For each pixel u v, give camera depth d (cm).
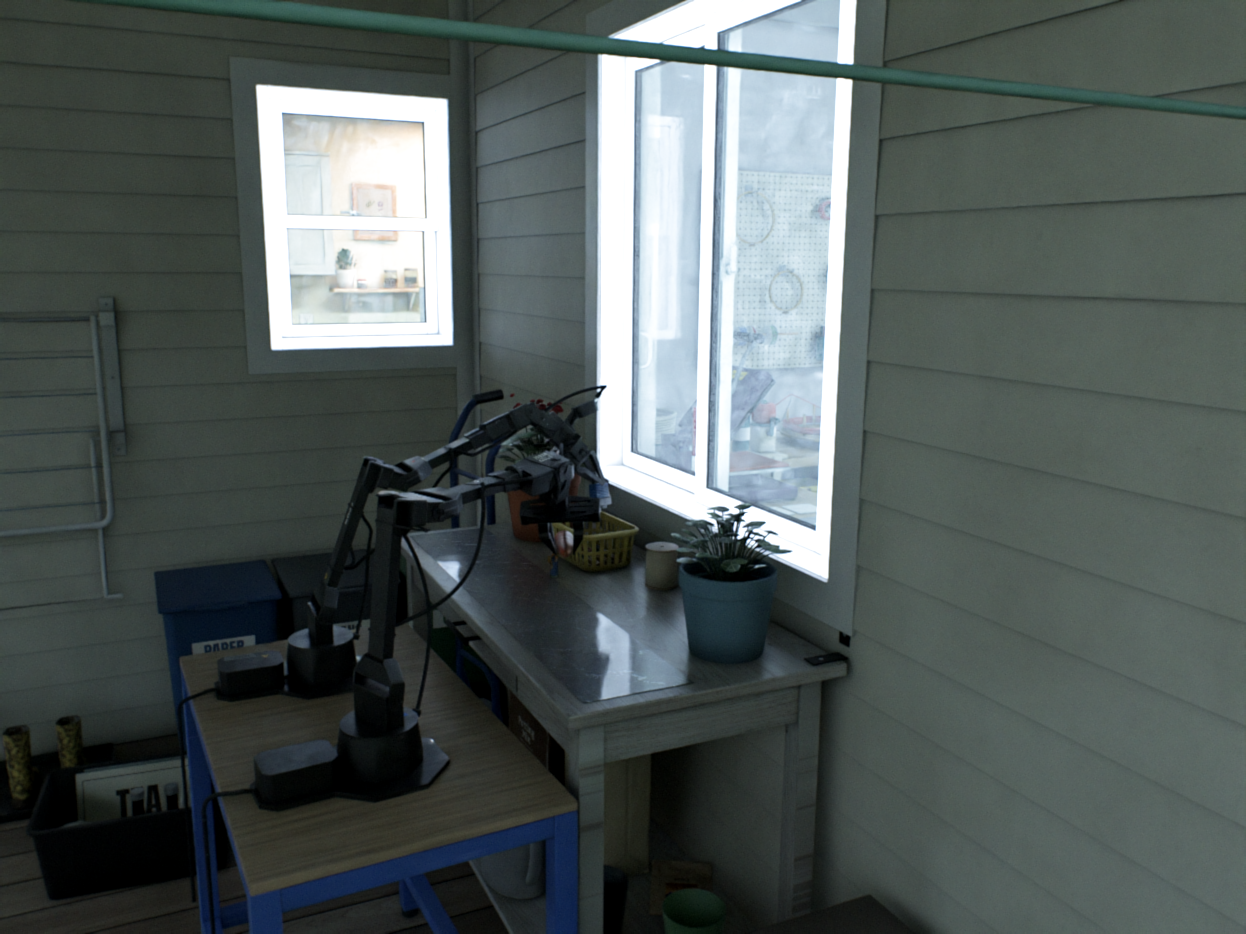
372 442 349.9
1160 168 118.3
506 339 327.7
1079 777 135.6
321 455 343.8
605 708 158.3
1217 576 115.8
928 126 151.2
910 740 165.9
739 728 174.0
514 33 31.6
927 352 155.1
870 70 37.4
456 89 340.8
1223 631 116.0
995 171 140.6
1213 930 119.8
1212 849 119.1
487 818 152.0
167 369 318.8
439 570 228.4
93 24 294.2
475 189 343.8
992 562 146.8
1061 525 135.0
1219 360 113.7
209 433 327.4
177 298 316.3
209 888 159.8
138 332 313.5
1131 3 120.5
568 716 155.6
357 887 142.6
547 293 293.4
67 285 303.3
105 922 242.4
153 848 255.1
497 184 324.6
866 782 177.1
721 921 189.2
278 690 194.6
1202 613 118.2
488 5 319.1
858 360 169.6
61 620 318.8
